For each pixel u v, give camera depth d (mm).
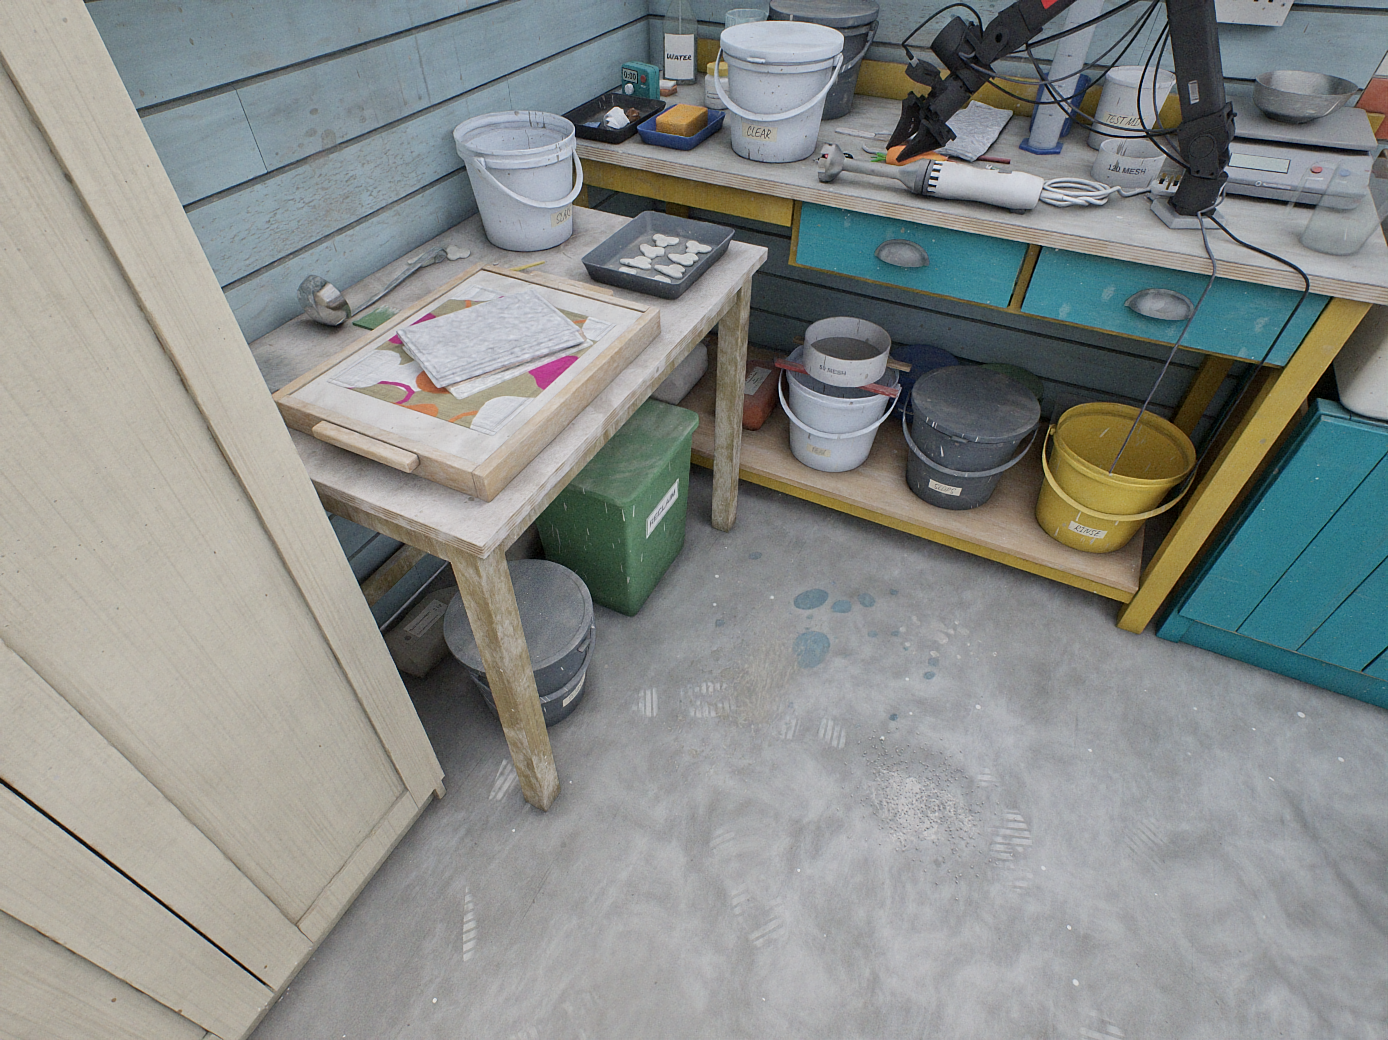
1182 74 1190
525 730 1239
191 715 867
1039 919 1316
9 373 612
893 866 1375
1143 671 1679
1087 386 2029
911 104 1432
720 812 1443
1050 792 1478
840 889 1346
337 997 1230
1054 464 1707
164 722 839
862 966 1262
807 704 1611
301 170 1214
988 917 1317
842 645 1722
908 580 1863
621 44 1873
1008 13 1277
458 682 1647
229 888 999
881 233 1435
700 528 1989
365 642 1081
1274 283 1192
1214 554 1557
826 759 1522
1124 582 1691
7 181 575
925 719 1588
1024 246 1339
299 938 1168
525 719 1226
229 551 841
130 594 757
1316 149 1351
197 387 741
